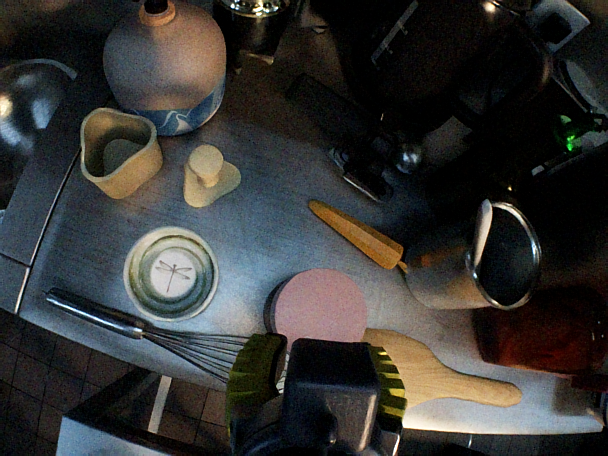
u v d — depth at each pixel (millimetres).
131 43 239
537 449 1286
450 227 308
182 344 316
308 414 70
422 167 416
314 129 395
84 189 325
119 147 338
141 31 235
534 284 277
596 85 404
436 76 330
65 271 304
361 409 69
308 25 405
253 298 340
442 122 414
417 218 399
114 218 326
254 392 119
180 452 298
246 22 294
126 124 303
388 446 97
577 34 341
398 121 374
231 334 328
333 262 365
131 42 239
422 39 298
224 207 353
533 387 390
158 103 275
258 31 306
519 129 364
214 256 318
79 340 294
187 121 320
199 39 257
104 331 302
